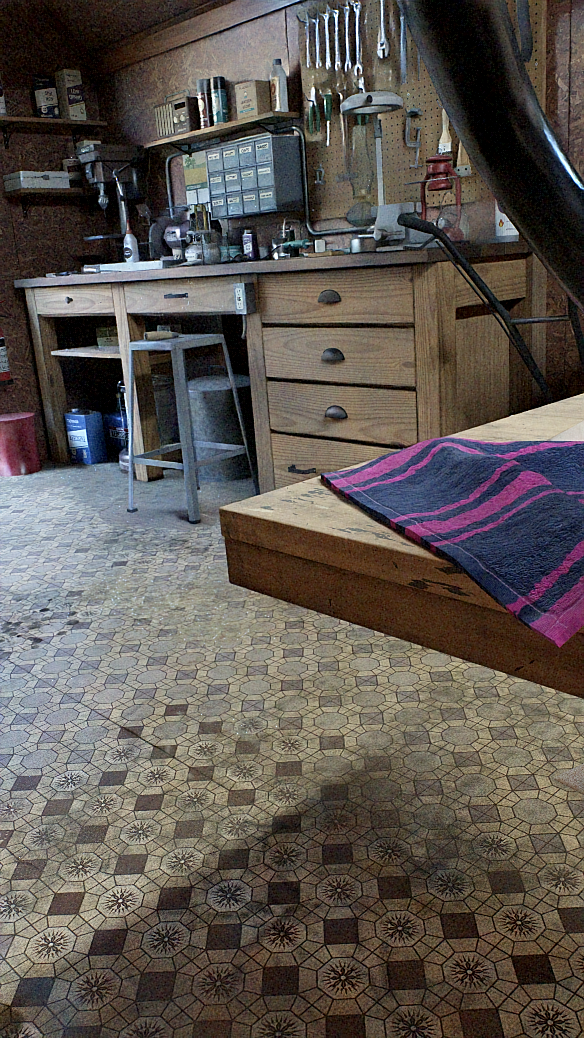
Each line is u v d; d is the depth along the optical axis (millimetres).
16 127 4131
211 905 1285
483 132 223
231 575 547
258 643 2151
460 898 1261
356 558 460
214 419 3677
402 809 1471
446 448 535
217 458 3261
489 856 1343
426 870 1323
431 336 2552
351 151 3302
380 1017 1076
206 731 1765
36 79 4073
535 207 244
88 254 4497
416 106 3049
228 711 1837
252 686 1937
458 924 1213
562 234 248
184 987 1143
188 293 3313
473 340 2805
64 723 1840
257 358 3125
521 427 698
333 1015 1084
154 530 3144
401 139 3128
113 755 1704
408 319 2596
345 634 2164
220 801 1532
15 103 4109
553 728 1679
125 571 2740
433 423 2629
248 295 3026
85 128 4326
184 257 3666
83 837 1463
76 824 1499
